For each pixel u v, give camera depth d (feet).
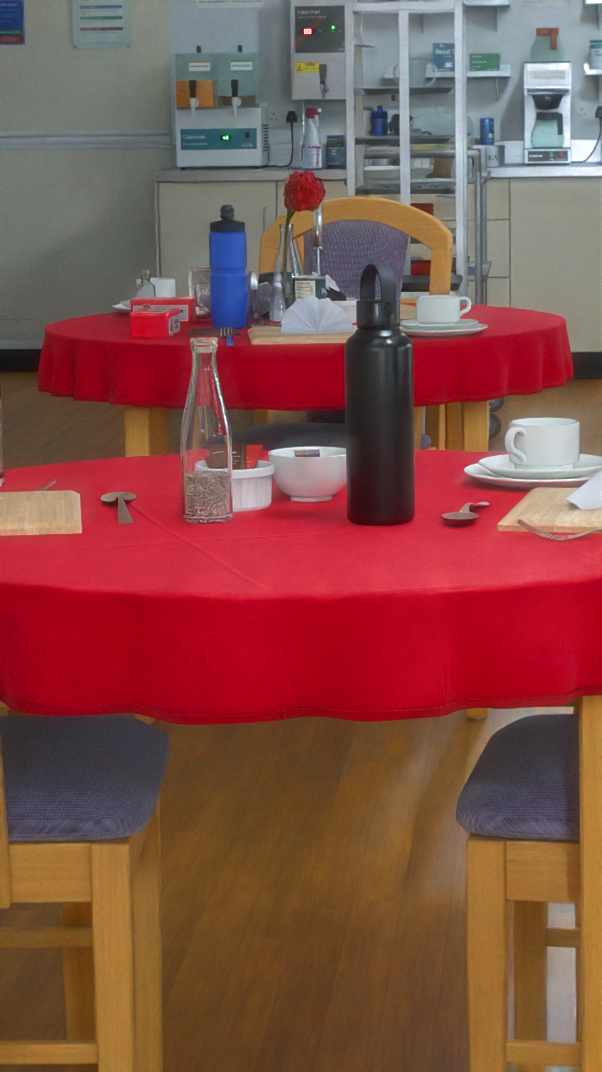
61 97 39.885
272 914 13.471
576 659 8.577
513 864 9.507
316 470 10.117
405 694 8.330
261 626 8.315
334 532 9.484
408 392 9.568
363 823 15.124
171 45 39.616
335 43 38.725
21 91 39.921
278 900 13.704
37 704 8.503
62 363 17.517
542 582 8.469
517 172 37.465
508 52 39.219
